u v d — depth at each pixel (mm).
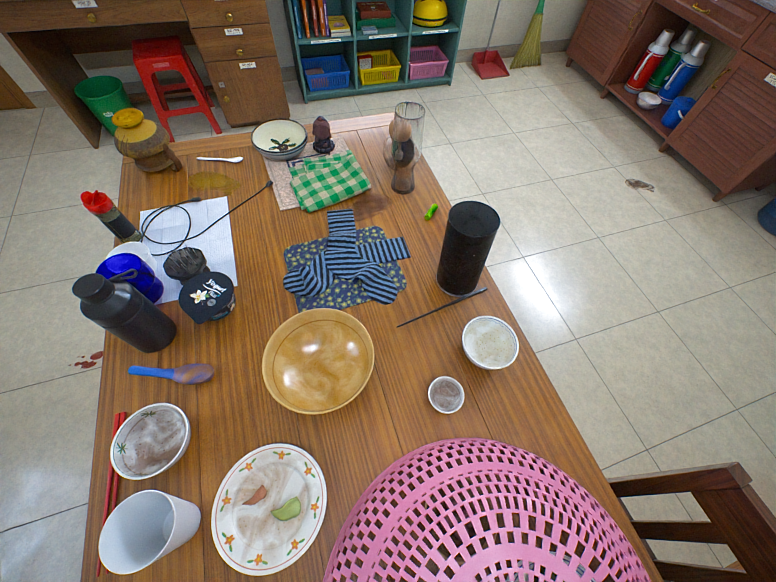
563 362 1533
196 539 535
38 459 1211
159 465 565
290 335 668
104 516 538
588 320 1656
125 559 449
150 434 593
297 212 903
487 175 2163
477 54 2829
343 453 611
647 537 679
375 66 2621
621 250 1906
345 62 2424
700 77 2434
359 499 572
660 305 1729
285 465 588
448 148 2279
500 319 708
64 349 1418
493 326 725
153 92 1905
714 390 1511
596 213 2047
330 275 799
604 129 2515
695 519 1246
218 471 584
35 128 2116
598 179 2213
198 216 873
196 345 697
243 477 569
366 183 935
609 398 1461
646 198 2147
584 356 1555
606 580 541
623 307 1709
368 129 1109
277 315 744
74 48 2015
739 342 1647
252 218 882
